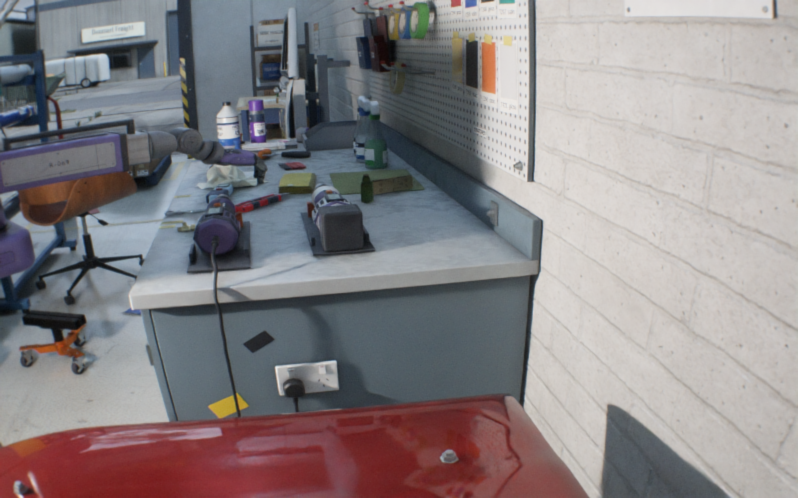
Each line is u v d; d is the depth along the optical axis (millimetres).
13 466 712
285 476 708
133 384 2366
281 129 3990
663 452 849
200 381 1217
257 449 770
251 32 5296
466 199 1595
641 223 877
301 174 1944
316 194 1512
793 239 580
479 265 1221
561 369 1194
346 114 3679
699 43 680
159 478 693
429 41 1762
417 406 903
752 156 628
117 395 2280
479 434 806
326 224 1259
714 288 724
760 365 642
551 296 1214
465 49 1471
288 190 1792
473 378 1342
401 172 2034
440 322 1273
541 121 1164
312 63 3980
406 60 2055
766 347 632
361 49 2501
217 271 1139
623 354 959
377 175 1998
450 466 729
